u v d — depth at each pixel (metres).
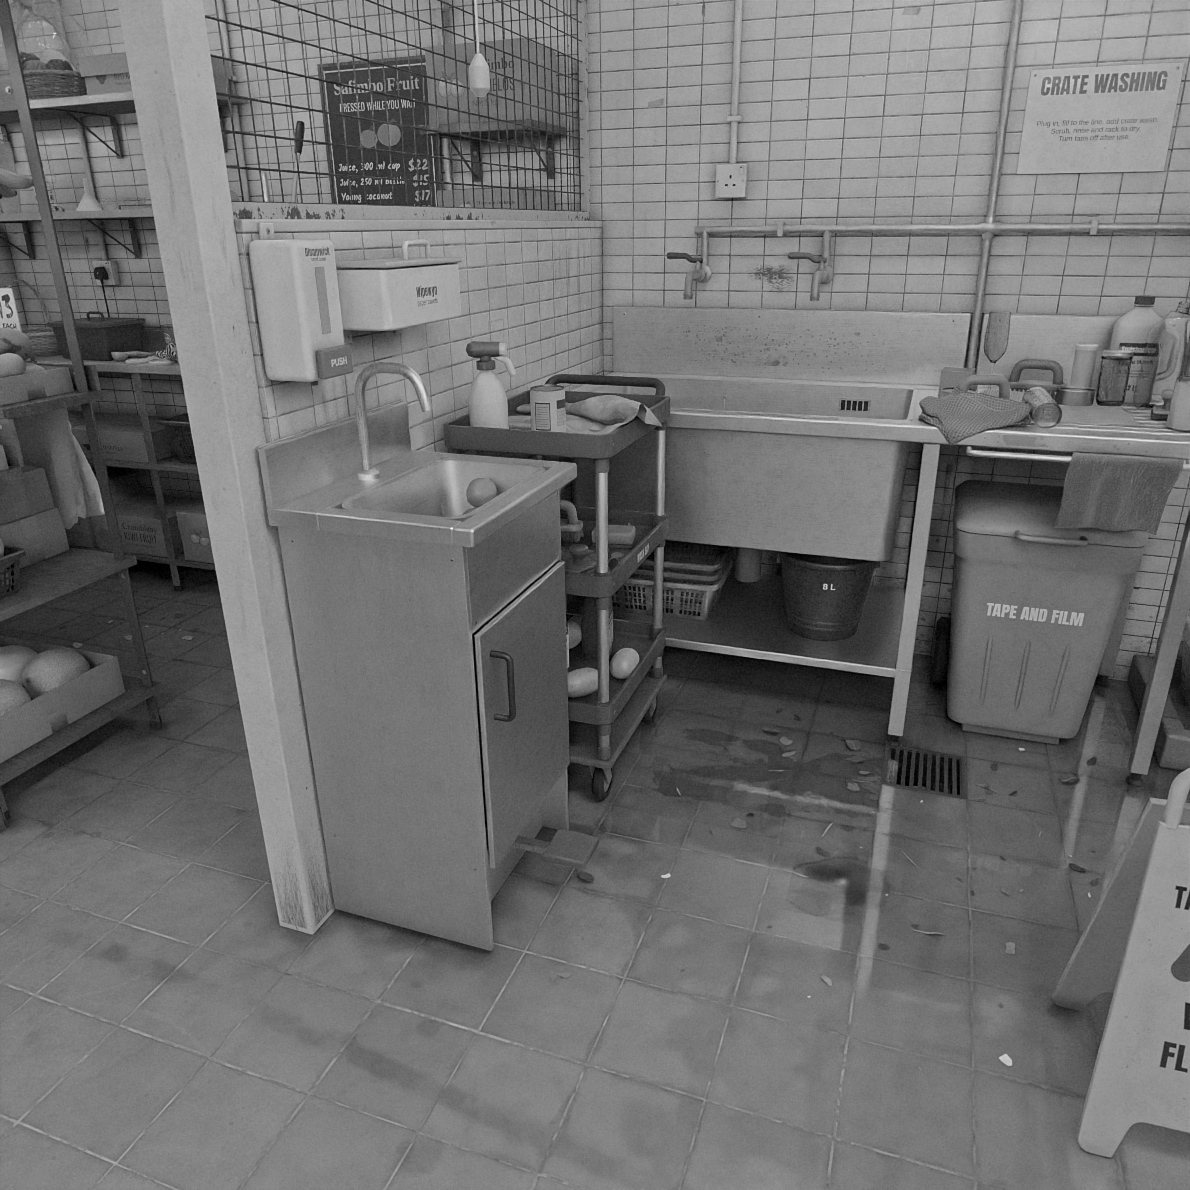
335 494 1.561
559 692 1.860
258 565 1.508
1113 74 2.217
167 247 1.330
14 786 2.276
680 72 2.551
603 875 1.940
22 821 2.139
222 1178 1.322
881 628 2.560
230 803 2.200
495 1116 1.413
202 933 1.791
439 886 1.697
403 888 1.732
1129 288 2.369
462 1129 1.393
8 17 1.894
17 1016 1.602
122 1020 1.592
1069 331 2.432
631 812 2.148
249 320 1.421
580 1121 1.403
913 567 2.214
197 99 1.271
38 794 2.242
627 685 2.134
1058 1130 1.376
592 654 2.329
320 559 1.516
